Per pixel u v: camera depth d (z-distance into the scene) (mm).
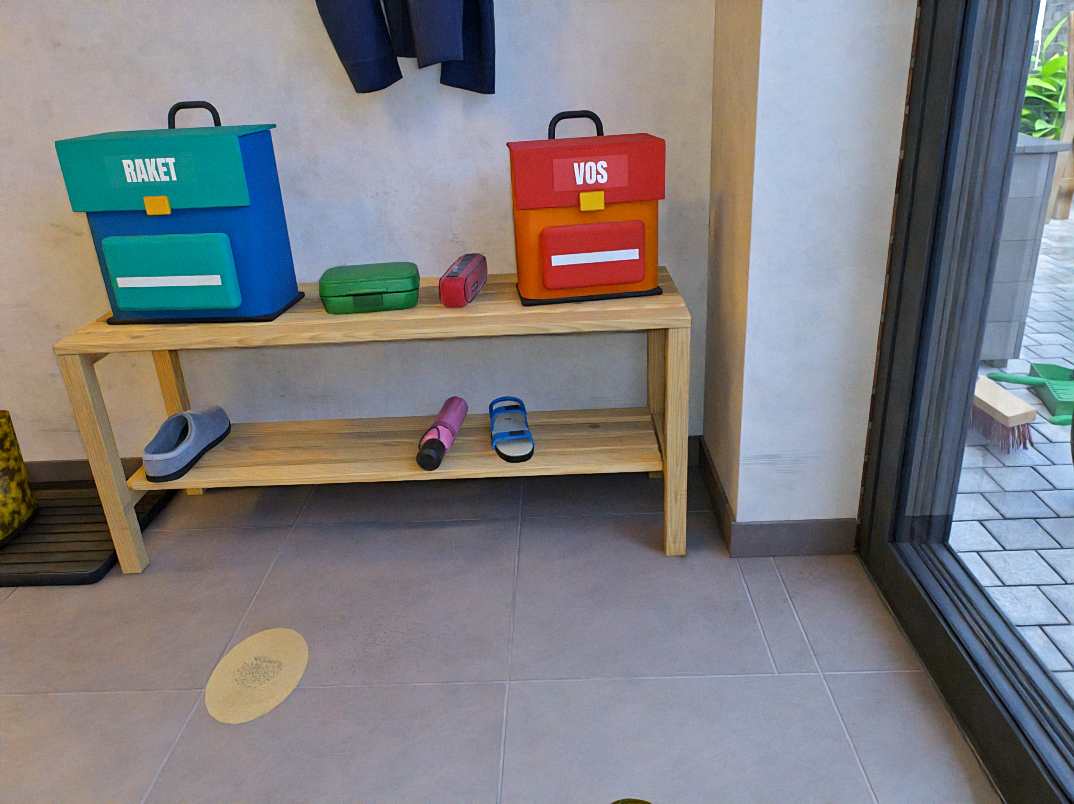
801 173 1199
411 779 1045
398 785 1037
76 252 1627
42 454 1808
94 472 1424
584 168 1300
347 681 1216
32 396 1753
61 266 1639
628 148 1297
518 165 1287
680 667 1206
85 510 1729
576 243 1325
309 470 1482
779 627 1275
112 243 1328
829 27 1122
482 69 1431
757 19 1141
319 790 1037
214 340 1321
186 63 1485
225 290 1338
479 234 1596
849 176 1199
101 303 1668
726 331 1453
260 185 1342
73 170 1306
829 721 1096
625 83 1482
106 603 1428
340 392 1734
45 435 1790
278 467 1500
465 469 1454
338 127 1523
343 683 1213
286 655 1275
